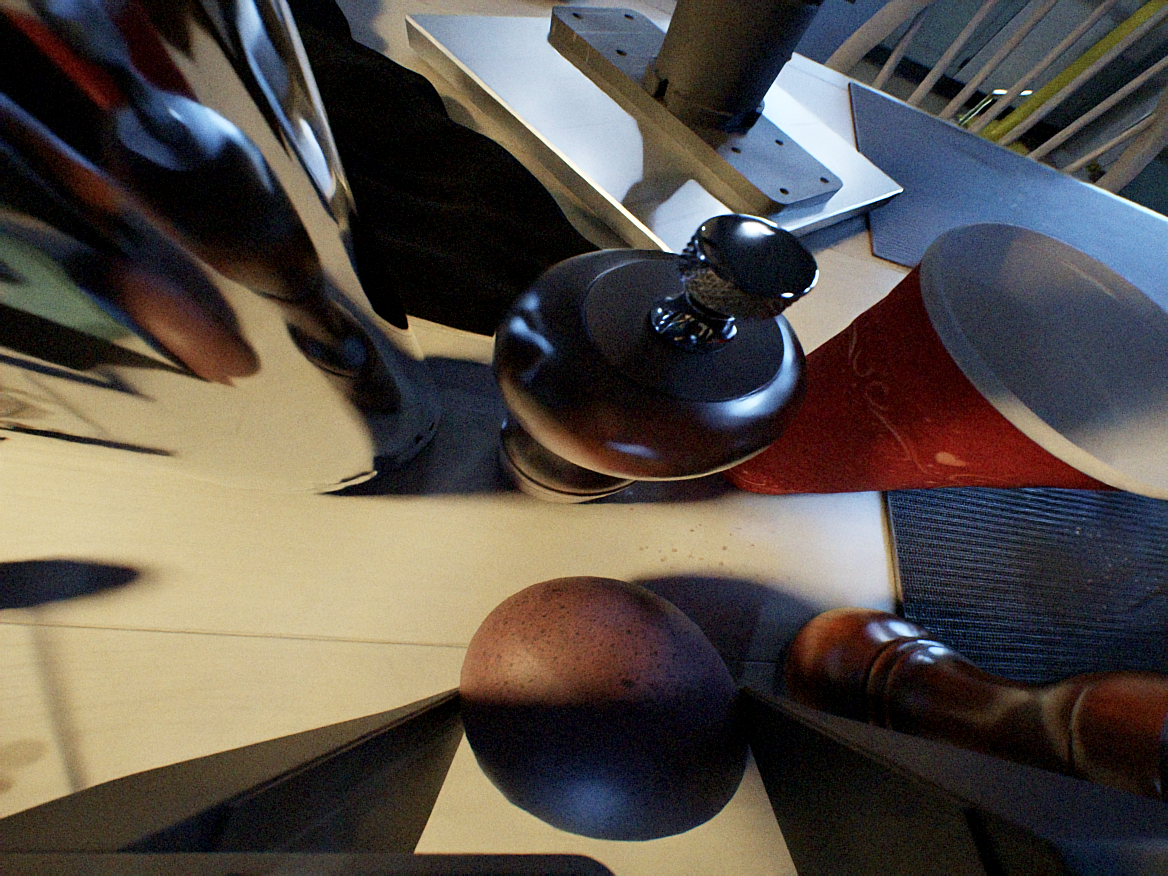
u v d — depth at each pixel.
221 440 0.063
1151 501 0.239
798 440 0.113
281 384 0.057
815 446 0.108
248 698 0.102
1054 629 0.181
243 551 0.114
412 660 0.115
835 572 0.164
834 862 0.060
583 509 0.146
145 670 0.099
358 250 0.055
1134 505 0.233
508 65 0.208
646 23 0.247
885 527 0.180
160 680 0.099
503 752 0.074
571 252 0.160
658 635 0.087
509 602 0.097
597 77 0.226
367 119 0.143
